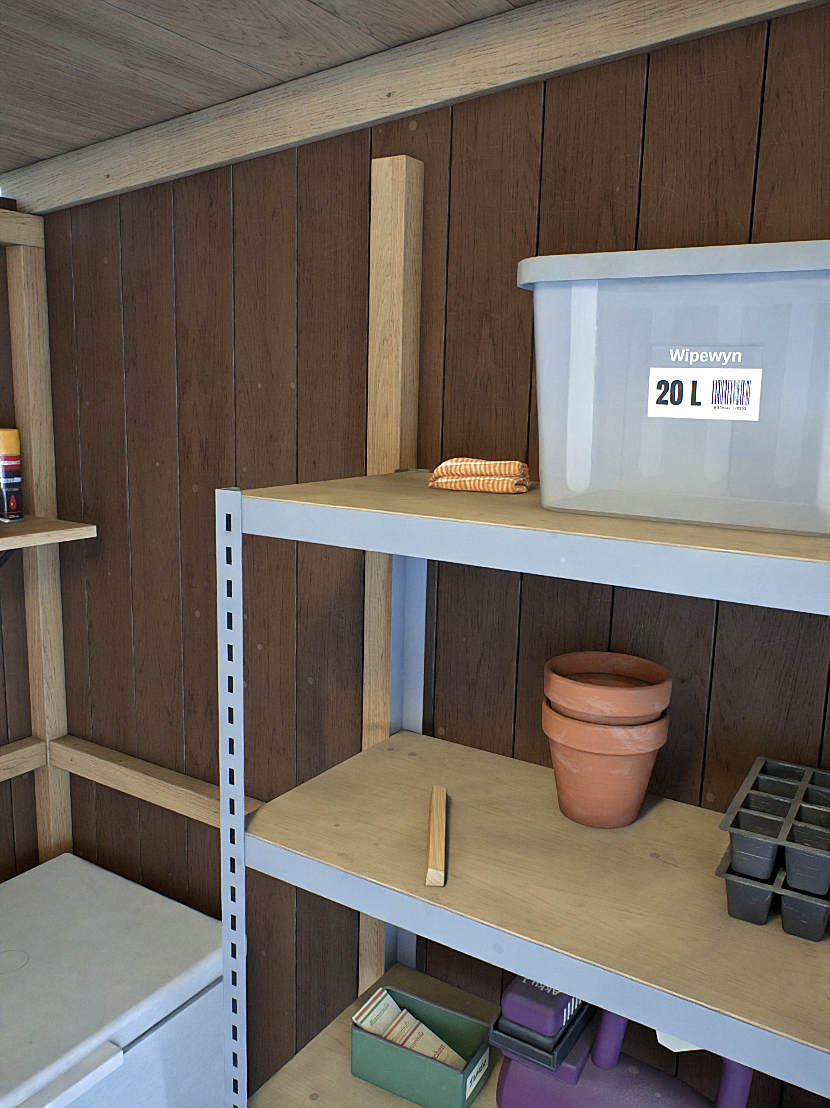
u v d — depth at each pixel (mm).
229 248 1564
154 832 1895
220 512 1031
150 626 1811
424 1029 1278
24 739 1971
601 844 1081
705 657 1217
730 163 1114
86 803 2008
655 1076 1075
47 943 1625
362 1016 1255
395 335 1346
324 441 1511
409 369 1369
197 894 1848
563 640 1326
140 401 1736
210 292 1601
